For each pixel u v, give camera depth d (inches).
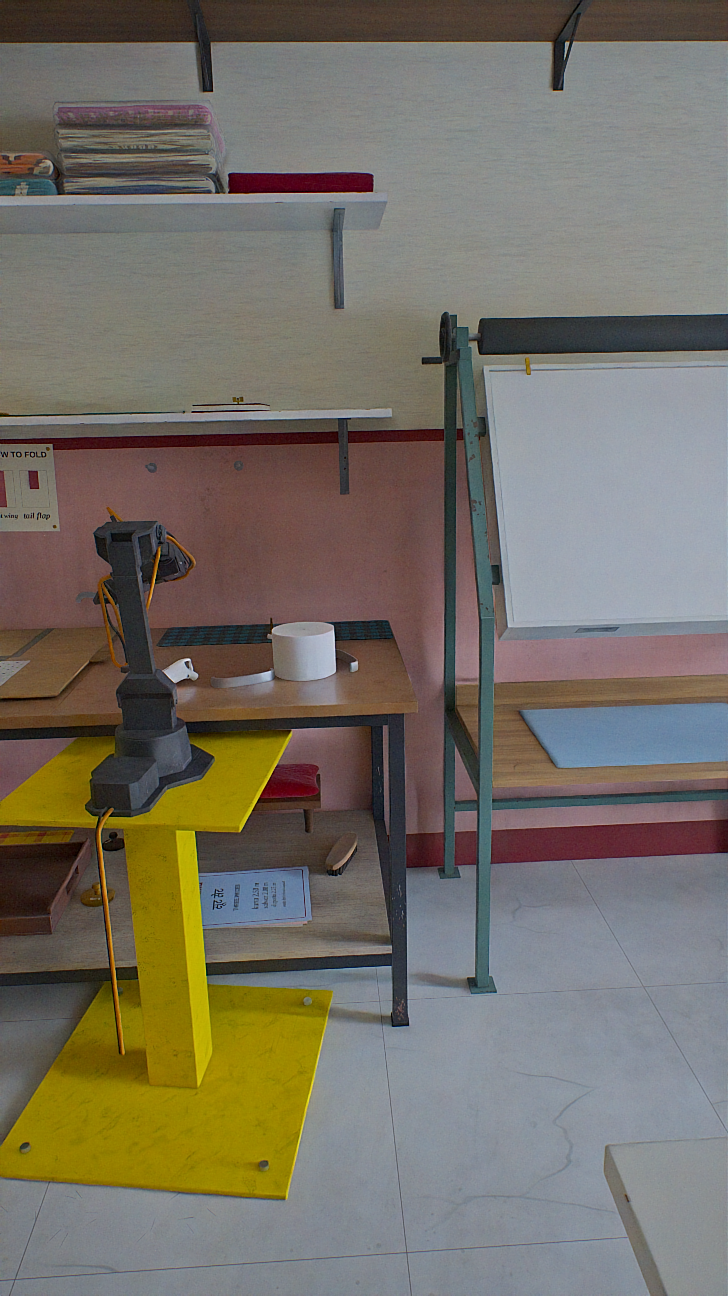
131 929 74.72
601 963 81.37
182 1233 55.21
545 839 99.50
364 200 71.32
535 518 73.54
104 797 54.60
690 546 73.37
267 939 72.83
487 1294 50.94
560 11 72.86
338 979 79.92
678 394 77.25
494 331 76.04
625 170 81.94
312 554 89.62
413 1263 52.91
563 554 72.75
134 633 57.77
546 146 81.04
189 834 63.84
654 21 75.12
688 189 82.67
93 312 82.55
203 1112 64.17
